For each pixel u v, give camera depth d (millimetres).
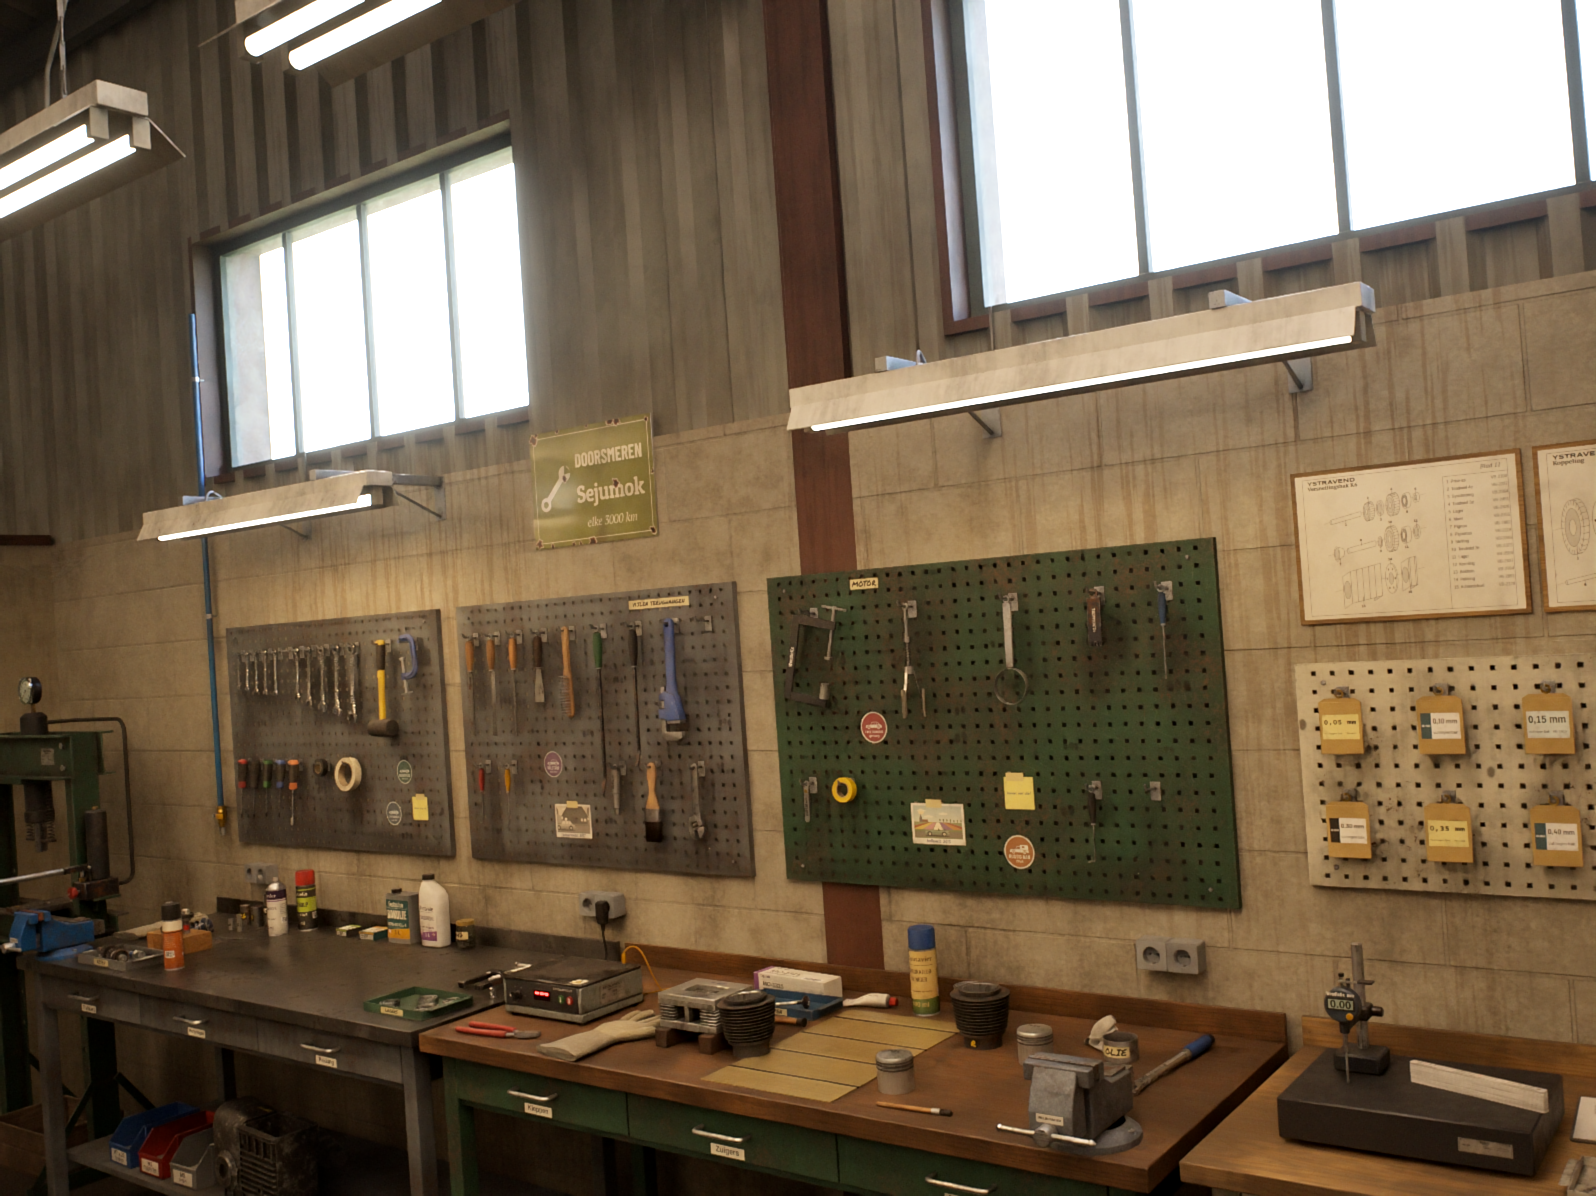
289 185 4980
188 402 5446
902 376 2948
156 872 5638
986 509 3366
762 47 3761
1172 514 3093
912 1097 2760
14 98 6174
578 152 4155
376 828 4753
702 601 3872
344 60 2190
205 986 4102
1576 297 2616
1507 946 2717
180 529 4559
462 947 4365
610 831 4104
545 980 3490
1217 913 3057
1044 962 3308
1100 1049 2962
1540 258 2672
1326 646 2905
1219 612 3026
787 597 3699
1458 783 2762
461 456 4495
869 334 3552
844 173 3580
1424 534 2780
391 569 4699
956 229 3447
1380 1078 2449
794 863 3710
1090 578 3191
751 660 3802
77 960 4585
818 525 3660
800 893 3726
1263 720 2987
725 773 3841
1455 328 2742
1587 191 2601
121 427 5702
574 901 4229
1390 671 2832
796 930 3738
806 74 3643
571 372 4217
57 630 6065
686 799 3927
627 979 3548
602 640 4102
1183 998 3108
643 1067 3067
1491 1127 2198
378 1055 3608
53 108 2463
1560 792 2635
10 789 5559
